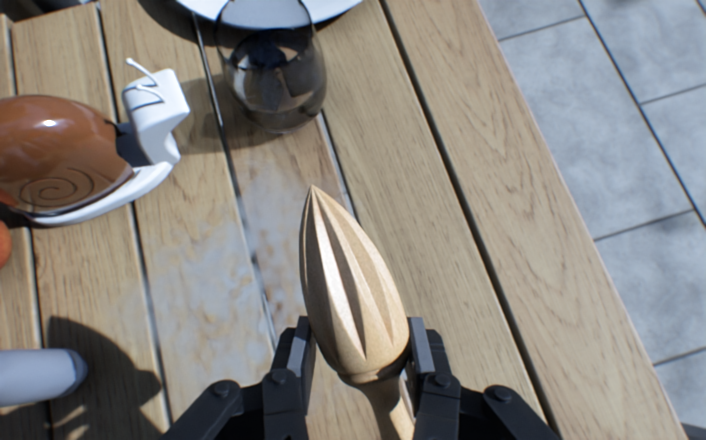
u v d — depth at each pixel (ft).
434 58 1.321
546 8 4.195
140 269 1.189
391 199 1.206
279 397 0.460
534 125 1.247
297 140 1.267
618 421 1.031
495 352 1.086
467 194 1.200
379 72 1.317
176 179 1.251
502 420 0.427
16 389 0.857
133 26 1.402
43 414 1.095
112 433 1.074
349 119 1.279
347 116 1.282
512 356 1.082
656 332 3.357
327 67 1.330
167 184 1.248
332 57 1.339
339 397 1.073
